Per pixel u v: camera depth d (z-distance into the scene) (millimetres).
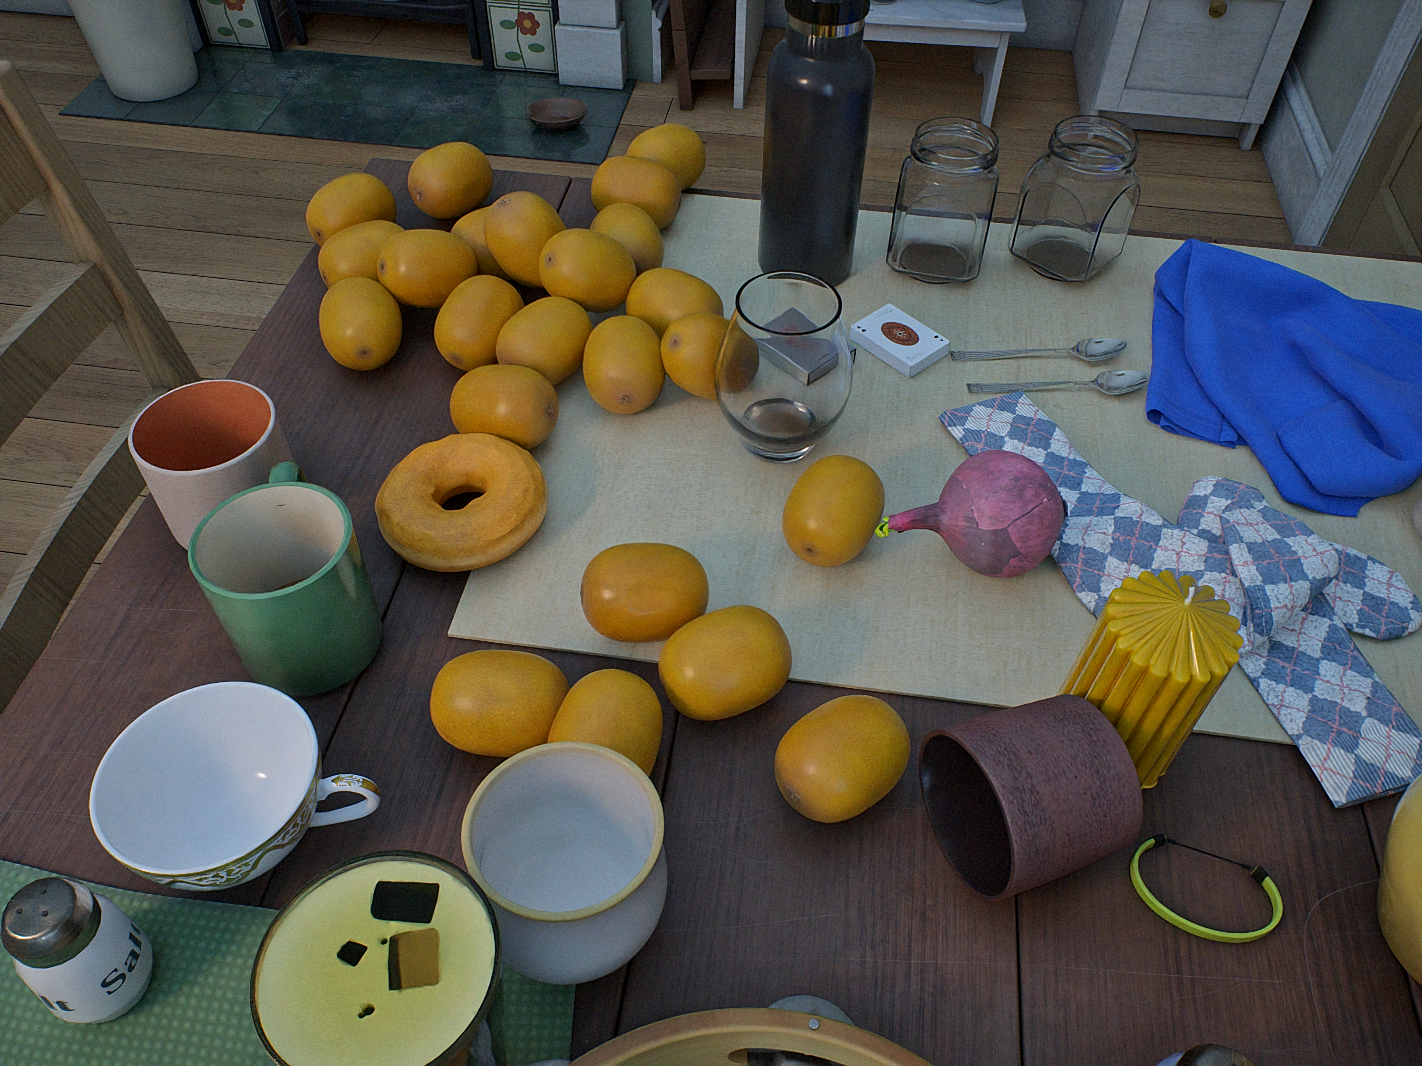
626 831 537
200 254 2161
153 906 536
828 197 802
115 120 2487
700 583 619
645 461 741
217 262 2145
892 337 812
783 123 770
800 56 742
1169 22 2306
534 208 789
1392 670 640
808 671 632
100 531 903
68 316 858
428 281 790
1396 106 1930
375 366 783
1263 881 553
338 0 2608
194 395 673
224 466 623
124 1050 494
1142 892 548
